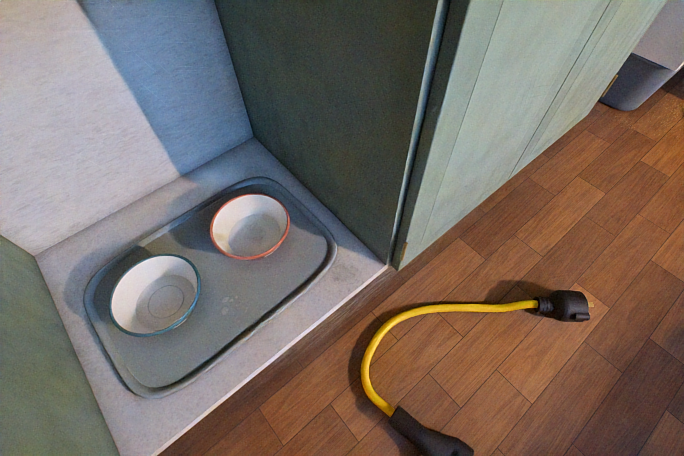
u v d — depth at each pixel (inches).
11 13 16.09
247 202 24.95
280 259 23.83
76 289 22.94
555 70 18.15
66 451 14.79
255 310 21.95
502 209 30.48
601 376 23.27
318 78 17.09
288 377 23.42
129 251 24.09
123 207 26.43
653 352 24.05
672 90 38.73
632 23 21.95
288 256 23.95
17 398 14.23
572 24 15.62
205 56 23.15
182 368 20.17
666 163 33.10
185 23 21.09
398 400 22.62
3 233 22.05
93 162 22.85
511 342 24.49
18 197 21.28
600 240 28.75
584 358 23.88
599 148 34.21
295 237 24.74
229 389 19.67
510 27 12.12
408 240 20.72
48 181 21.80
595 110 37.12
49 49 17.78
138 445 18.28
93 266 23.82
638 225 29.48
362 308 25.89
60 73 18.70
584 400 22.52
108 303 22.29
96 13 18.07
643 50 32.00
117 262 23.75
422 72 11.84
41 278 23.14
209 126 26.78
